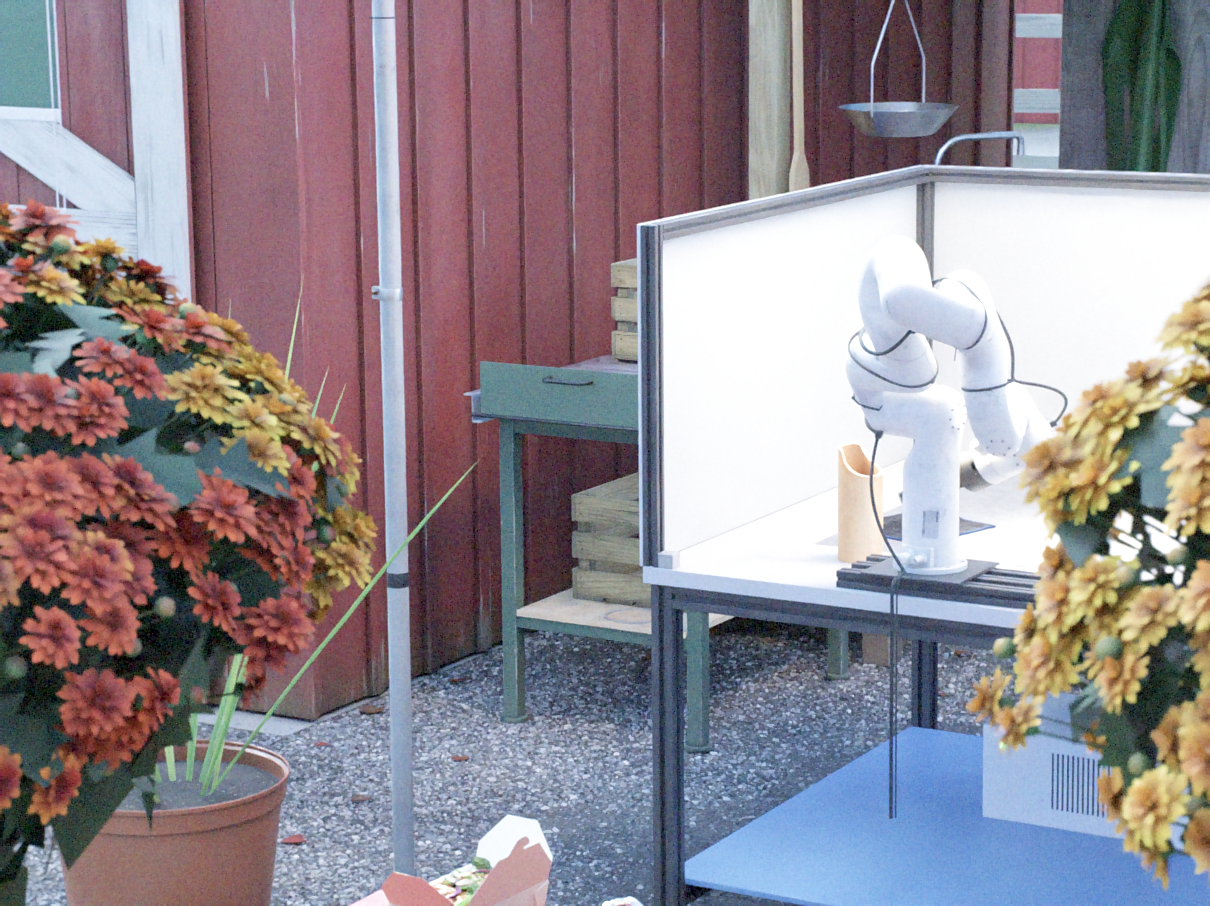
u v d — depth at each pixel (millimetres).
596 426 6757
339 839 6306
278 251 6979
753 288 5492
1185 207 5851
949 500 4962
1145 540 1233
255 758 5717
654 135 8371
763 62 8297
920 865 5394
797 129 8311
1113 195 5920
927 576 4952
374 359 7240
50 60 5769
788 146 8387
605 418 6744
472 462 7697
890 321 4815
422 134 7336
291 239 6954
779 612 5100
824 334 5776
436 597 7573
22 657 1477
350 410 7203
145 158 7055
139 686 1412
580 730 7084
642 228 5092
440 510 7586
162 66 6982
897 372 4870
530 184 7790
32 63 5836
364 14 7082
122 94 7086
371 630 7336
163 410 1551
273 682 7206
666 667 5229
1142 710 1182
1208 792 1069
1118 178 5877
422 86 7318
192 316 1573
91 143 7160
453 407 7597
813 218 5689
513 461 7038
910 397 4951
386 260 5492
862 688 7446
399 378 5538
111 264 1682
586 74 8022
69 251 1654
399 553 5597
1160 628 1089
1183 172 10171
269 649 1491
